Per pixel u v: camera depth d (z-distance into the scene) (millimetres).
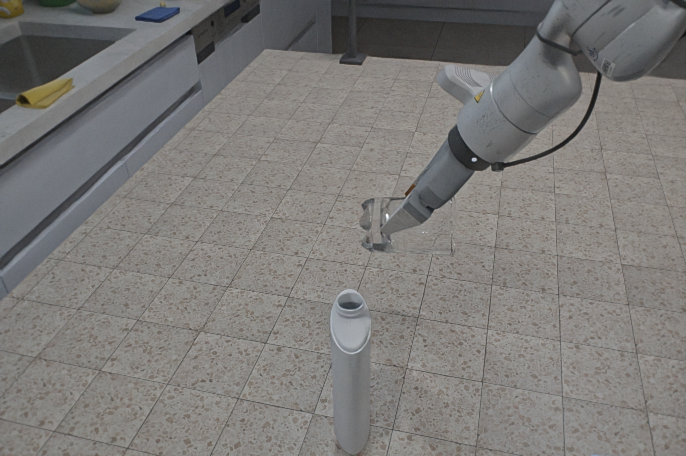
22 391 740
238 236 993
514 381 741
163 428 694
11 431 694
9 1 1866
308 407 714
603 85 1472
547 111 577
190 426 695
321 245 970
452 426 690
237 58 2327
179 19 1852
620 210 1036
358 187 1110
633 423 689
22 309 859
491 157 631
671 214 1024
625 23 499
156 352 789
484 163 653
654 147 1215
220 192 1104
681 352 774
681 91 1435
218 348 793
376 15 4866
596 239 971
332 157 1203
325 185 1117
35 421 704
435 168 654
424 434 682
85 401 727
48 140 1375
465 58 4107
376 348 788
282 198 1084
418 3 4681
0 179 1245
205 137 1282
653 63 510
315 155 1210
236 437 683
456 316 834
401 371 756
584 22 517
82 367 770
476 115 617
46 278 914
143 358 781
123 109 1638
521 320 826
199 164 1188
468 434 681
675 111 1348
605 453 659
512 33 4512
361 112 1369
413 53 4202
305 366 765
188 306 859
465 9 4684
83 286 898
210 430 691
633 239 969
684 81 1484
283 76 1551
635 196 1071
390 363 767
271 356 780
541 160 1180
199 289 888
